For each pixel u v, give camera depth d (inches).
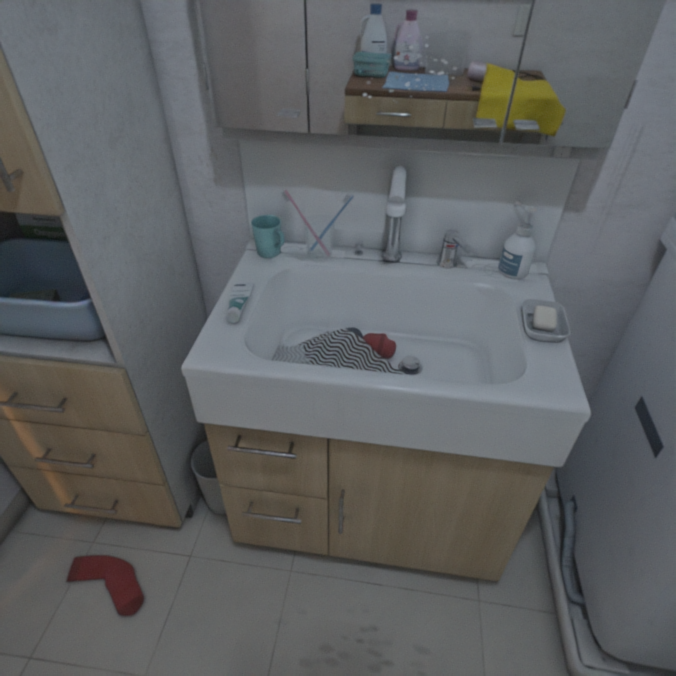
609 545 47.56
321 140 40.48
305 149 44.98
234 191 49.27
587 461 54.14
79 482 55.27
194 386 38.94
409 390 35.93
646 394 43.52
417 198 46.41
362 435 39.83
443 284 46.68
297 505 50.15
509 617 54.09
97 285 37.64
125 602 54.59
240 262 48.50
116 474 53.08
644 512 42.08
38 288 50.61
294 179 46.96
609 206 44.95
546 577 57.31
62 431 49.23
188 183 49.46
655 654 45.84
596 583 49.51
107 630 52.93
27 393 45.99
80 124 34.04
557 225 46.20
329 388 36.85
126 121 39.39
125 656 51.15
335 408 38.20
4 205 32.97
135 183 41.50
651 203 44.28
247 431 43.45
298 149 45.07
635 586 42.70
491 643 52.21
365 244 50.32
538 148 38.52
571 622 51.76
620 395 48.17
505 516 46.01
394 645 51.95
